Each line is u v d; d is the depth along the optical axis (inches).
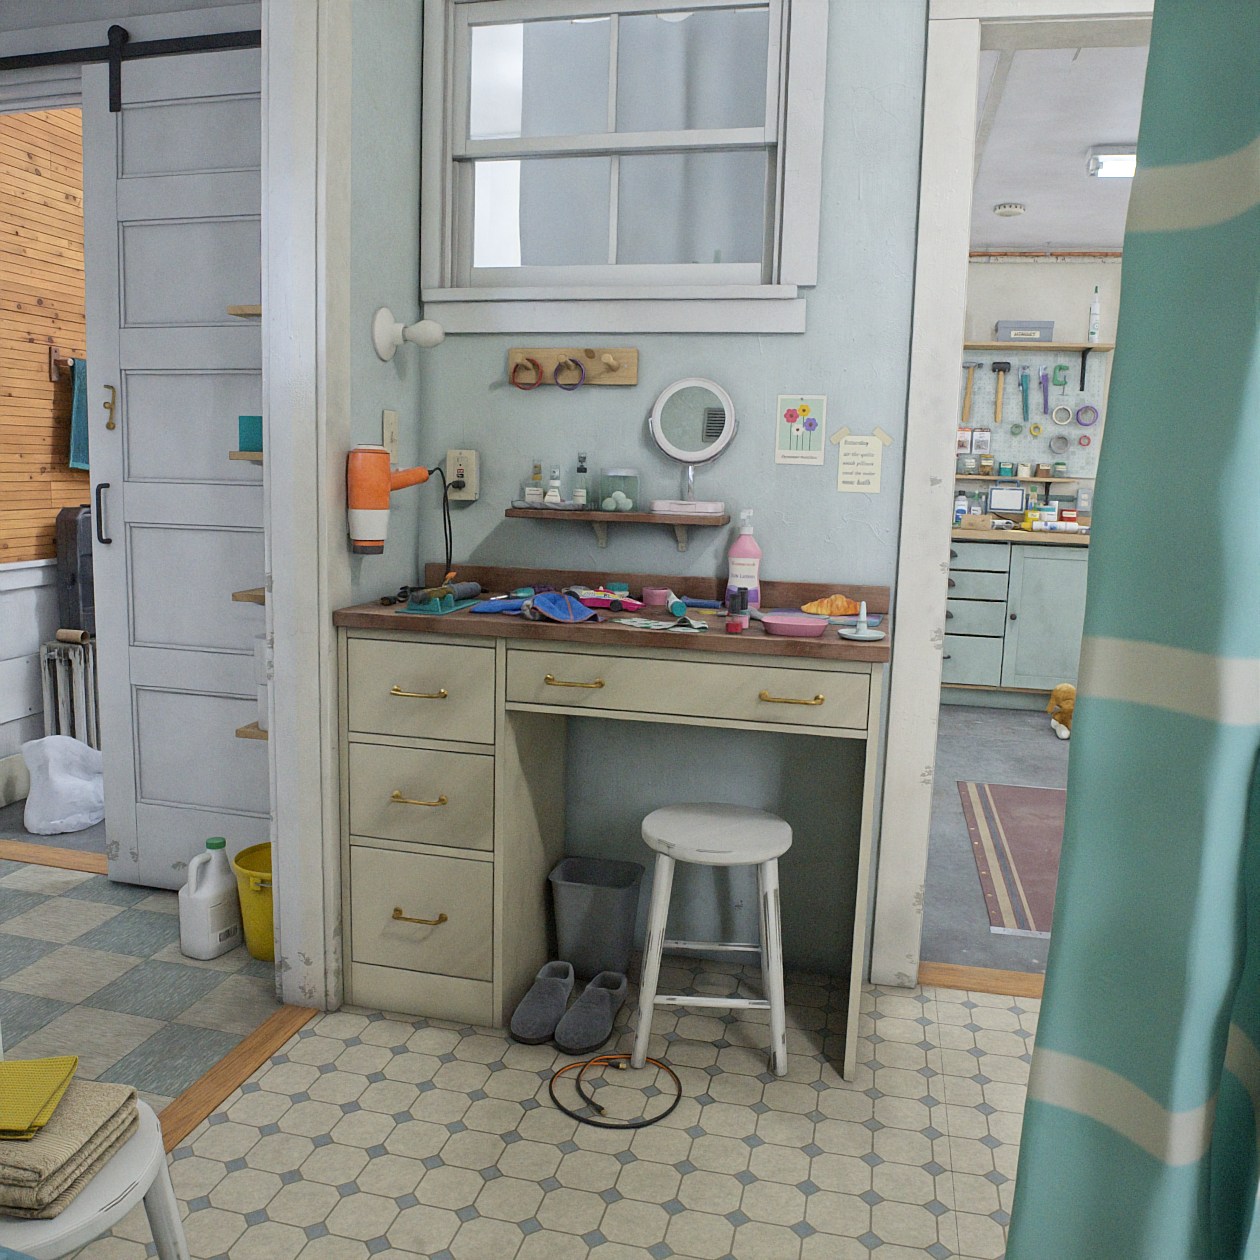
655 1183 67.01
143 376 102.75
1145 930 23.14
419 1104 74.69
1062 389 220.06
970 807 146.53
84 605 139.53
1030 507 213.60
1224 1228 26.44
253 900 94.24
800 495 91.37
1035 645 206.63
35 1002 86.22
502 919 83.96
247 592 89.48
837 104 86.45
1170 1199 23.04
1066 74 123.73
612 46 90.54
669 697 78.42
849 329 88.63
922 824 91.89
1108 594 23.62
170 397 102.36
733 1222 63.55
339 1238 61.01
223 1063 78.47
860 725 75.48
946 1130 73.22
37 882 110.82
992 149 154.09
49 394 138.52
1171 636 22.36
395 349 90.84
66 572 138.64
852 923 95.27
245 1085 76.06
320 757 84.16
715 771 96.32
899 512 89.67
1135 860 23.38
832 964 96.20
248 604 103.34
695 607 91.31
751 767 95.51
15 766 135.91
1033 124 142.18
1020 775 163.74
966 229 84.77
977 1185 67.34
